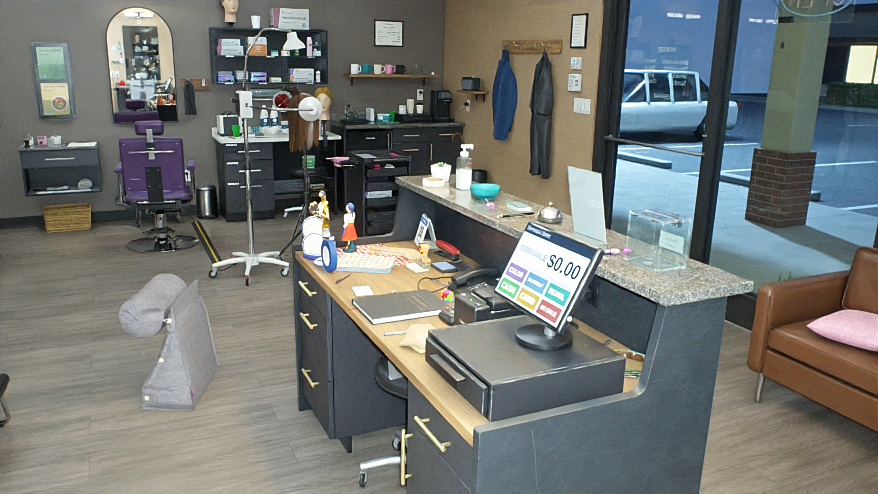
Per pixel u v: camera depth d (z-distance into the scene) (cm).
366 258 285.5
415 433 193.4
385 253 296.7
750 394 343.9
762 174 702.9
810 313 332.1
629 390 179.9
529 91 619.5
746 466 282.2
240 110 476.9
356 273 271.4
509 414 164.1
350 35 718.4
